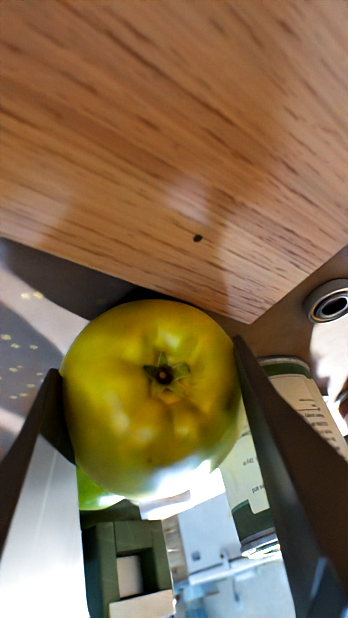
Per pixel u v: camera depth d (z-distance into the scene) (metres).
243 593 3.034
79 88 0.084
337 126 0.105
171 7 0.076
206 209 0.118
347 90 0.098
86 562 0.353
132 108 0.090
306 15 0.083
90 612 0.327
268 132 0.102
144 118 0.092
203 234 0.126
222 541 2.568
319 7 0.082
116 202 0.109
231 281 0.148
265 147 0.105
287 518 0.099
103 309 0.172
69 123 0.089
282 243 0.137
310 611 0.101
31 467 0.102
